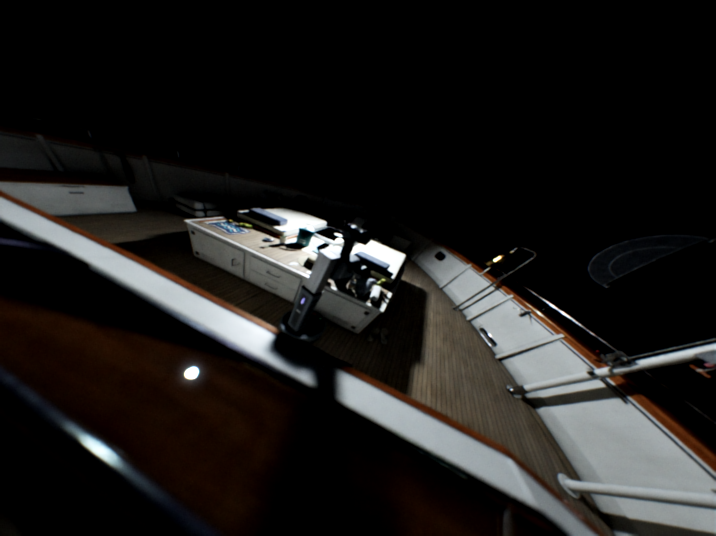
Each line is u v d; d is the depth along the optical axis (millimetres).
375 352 1966
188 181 3206
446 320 2941
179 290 707
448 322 2910
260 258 1909
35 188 1918
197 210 2961
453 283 3683
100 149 2423
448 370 2078
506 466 584
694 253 1291
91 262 647
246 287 2164
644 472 1320
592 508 1386
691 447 1222
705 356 1217
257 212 2293
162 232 2529
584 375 1663
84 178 2265
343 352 1840
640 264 1466
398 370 1868
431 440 555
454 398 1802
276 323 1877
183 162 2971
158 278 721
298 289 1993
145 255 2084
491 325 2806
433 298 3436
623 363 1494
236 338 604
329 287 1785
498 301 2798
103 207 2407
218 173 3343
